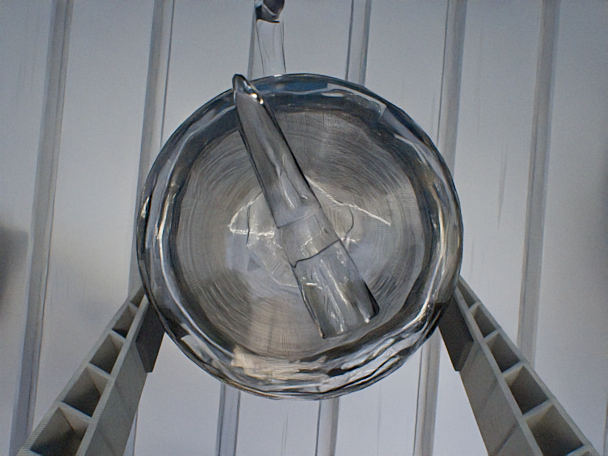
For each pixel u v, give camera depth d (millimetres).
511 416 84
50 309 211
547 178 223
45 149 216
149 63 216
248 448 214
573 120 224
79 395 89
